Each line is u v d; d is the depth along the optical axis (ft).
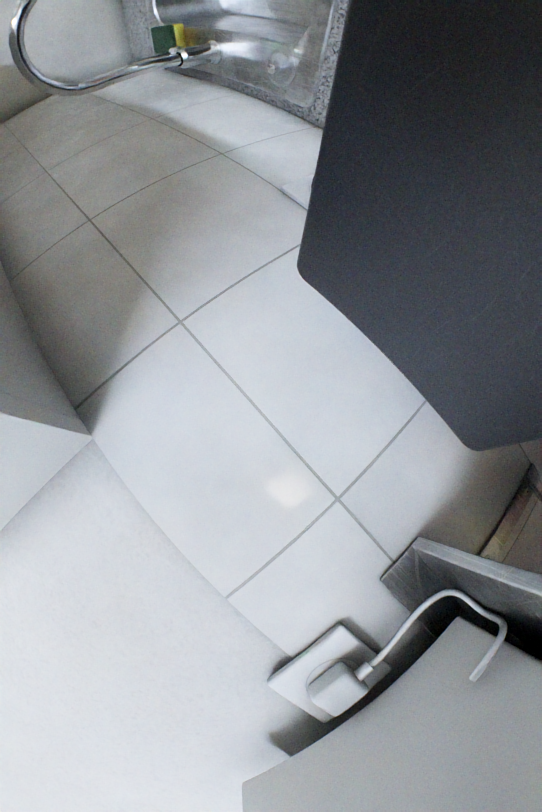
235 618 0.640
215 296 0.783
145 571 0.646
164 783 0.463
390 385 0.774
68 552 0.632
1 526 0.597
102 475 0.685
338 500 0.699
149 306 0.762
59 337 0.722
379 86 0.180
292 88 0.925
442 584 0.655
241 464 0.698
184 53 0.823
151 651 0.596
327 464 0.715
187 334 0.753
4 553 0.603
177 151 0.930
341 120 0.249
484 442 0.456
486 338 0.329
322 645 0.590
